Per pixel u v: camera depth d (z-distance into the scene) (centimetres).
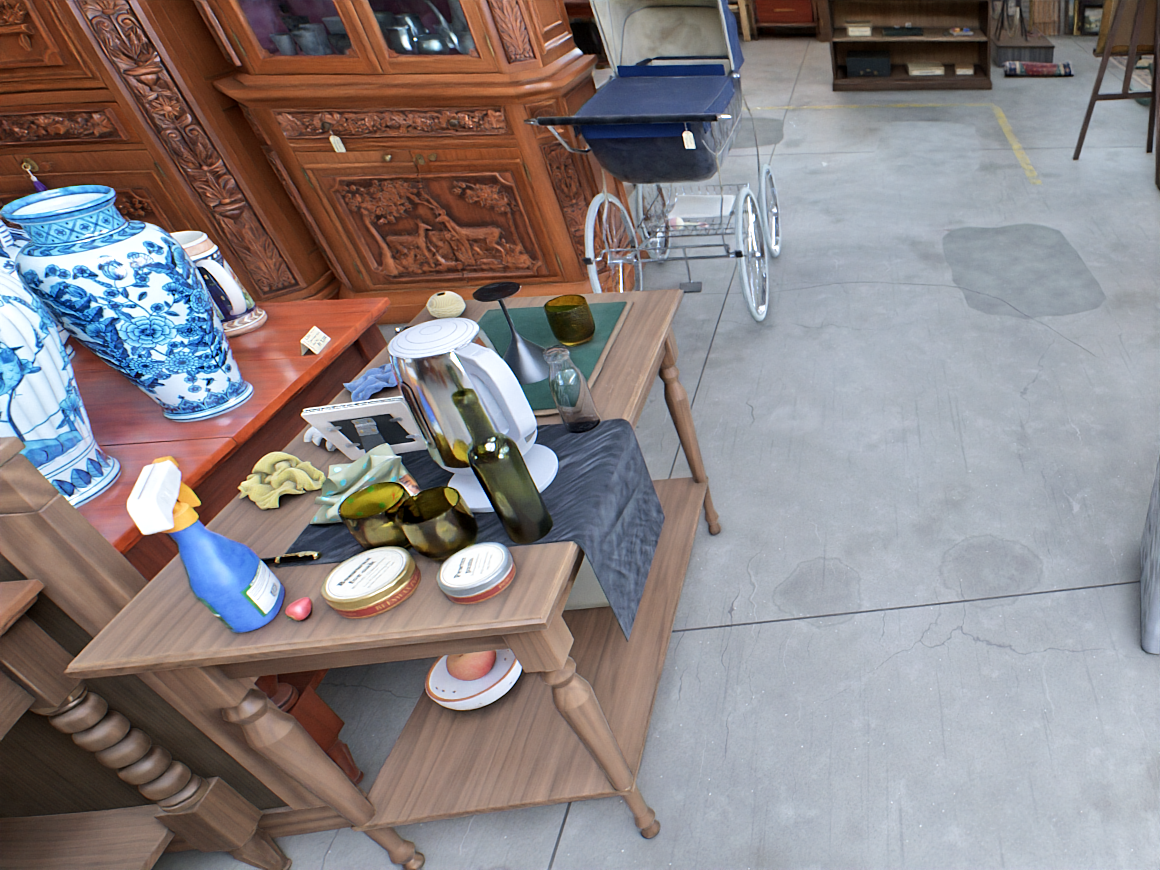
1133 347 296.9
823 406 258.6
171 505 83.8
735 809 147.8
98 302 107.5
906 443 243.7
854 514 216.6
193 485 114.2
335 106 248.8
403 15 266.9
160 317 113.2
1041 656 179.6
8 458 88.8
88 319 108.2
